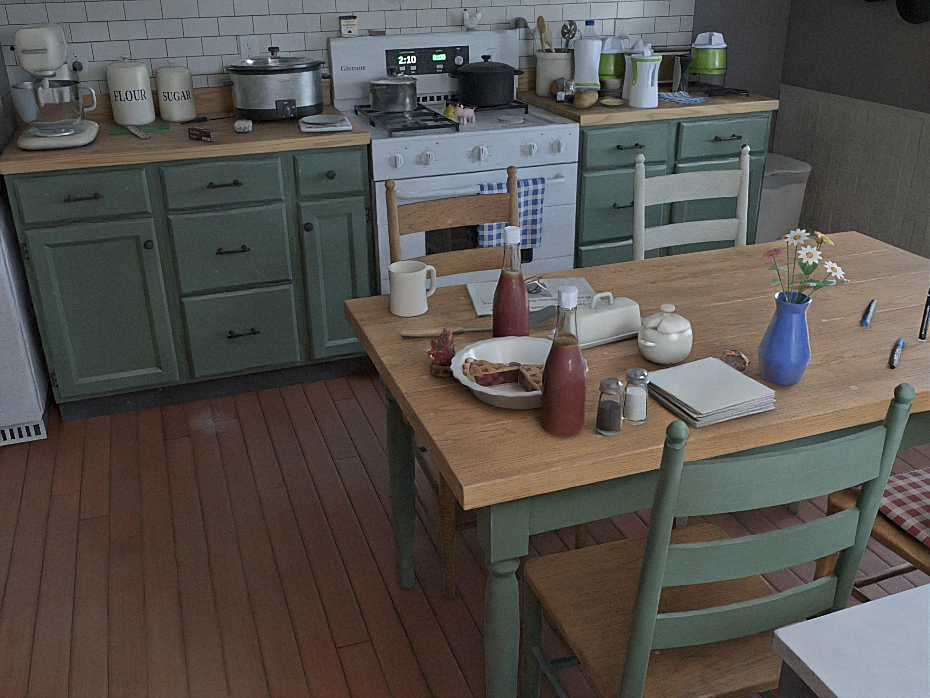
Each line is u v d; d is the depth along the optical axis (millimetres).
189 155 2772
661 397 1514
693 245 3567
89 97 3164
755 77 4073
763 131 3456
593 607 1513
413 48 3434
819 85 3896
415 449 2325
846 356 1681
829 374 1613
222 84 3320
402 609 2177
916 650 1036
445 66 3498
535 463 1351
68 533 2477
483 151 3057
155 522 2519
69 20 3074
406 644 2068
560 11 3644
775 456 1111
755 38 3995
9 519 2542
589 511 1469
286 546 2411
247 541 2433
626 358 1685
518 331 1688
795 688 1062
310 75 3108
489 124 3224
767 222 3944
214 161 2831
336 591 2241
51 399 3213
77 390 2953
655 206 3425
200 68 3274
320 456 2831
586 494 1453
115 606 2200
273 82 3049
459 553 2373
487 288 2017
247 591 2246
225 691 1945
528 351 1659
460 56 3498
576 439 1415
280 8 3285
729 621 1254
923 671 1006
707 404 1451
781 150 4194
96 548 2414
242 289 3022
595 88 3422
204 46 3249
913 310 1882
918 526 1664
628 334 1756
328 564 2339
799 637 1057
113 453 2865
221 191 2857
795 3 3960
